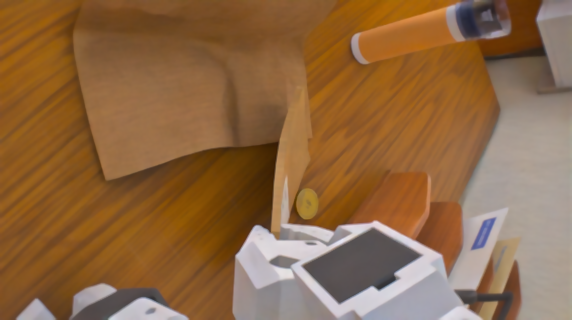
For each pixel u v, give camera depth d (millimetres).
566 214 397
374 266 113
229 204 291
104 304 161
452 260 311
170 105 250
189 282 266
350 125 378
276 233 219
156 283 251
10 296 191
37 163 210
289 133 262
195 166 277
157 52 260
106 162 231
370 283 107
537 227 410
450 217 355
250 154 306
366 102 395
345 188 367
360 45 379
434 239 343
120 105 235
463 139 522
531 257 382
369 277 109
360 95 390
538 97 617
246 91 305
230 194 293
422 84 465
